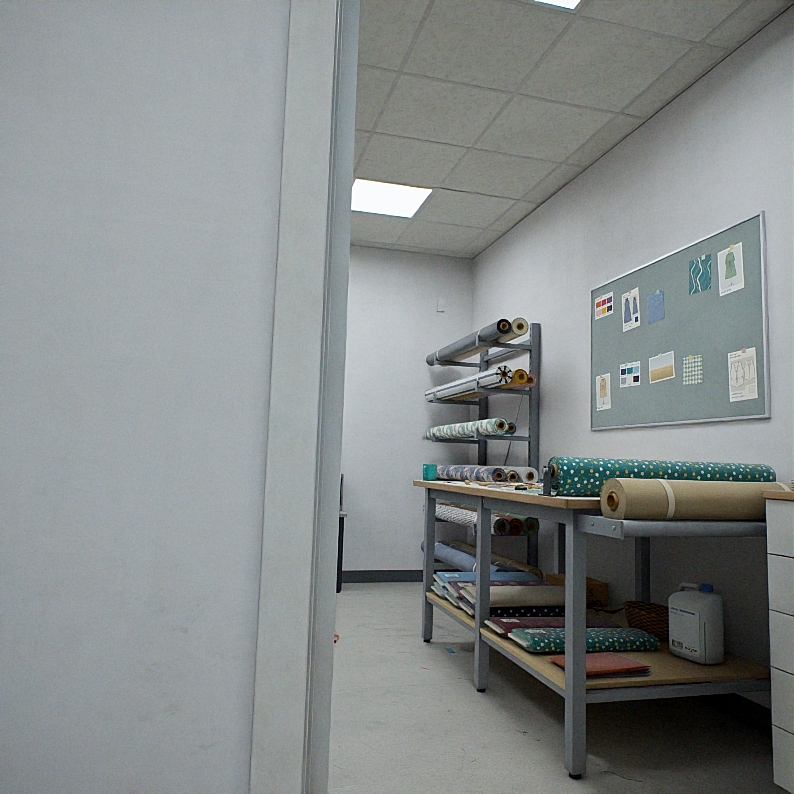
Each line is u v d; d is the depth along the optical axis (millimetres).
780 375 2547
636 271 3479
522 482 4154
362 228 5233
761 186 2694
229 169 813
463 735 2412
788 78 2592
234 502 777
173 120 801
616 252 3694
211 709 749
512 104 3370
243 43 833
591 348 3865
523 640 2539
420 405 5668
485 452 5335
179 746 737
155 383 767
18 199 748
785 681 1927
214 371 786
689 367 3033
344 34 1010
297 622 770
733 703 2674
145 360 767
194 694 746
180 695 742
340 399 955
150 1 808
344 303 971
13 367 730
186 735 740
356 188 4474
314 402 800
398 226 5164
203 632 755
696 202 3072
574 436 4023
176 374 774
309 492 788
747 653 2625
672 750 2340
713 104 2998
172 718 738
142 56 799
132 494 749
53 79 770
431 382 5713
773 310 2598
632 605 3029
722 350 2838
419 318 5741
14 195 747
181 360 777
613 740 2410
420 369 5699
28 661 707
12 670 702
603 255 3823
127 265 771
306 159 827
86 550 732
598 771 2159
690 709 2749
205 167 806
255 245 813
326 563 928
